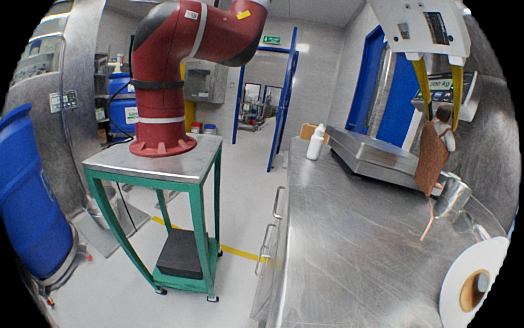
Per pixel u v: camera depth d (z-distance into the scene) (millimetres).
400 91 752
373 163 243
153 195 1336
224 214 1319
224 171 2079
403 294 70
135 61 223
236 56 313
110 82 685
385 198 226
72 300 261
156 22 176
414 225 157
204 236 355
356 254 116
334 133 397
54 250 306
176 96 327
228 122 3110
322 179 260
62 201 637
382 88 406
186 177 272
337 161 383
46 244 259
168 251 587
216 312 587
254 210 1440
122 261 669
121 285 535
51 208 367
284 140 3004
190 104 2909
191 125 2923
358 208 188
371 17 962
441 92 225
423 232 142
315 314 69
